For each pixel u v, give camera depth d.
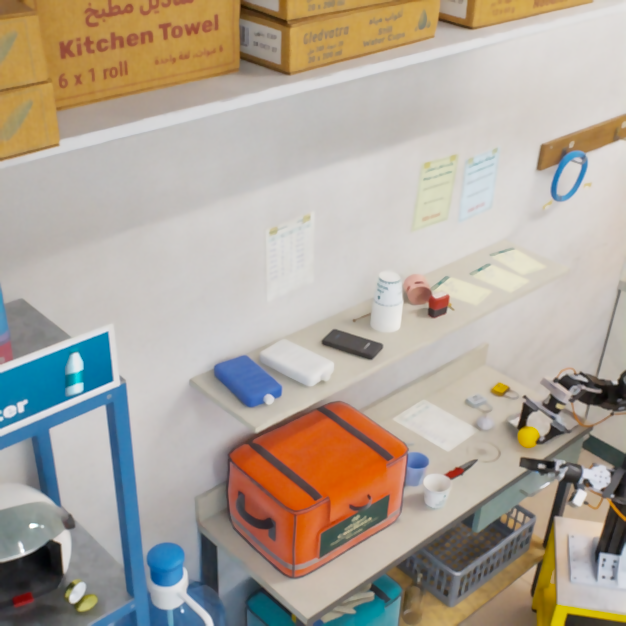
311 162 2.139
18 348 1.616
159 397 2.157
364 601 2.641
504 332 3.147
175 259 1.995
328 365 2.206
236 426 2.400
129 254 1.904
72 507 2.131
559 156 2.828
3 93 1.152
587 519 3.685
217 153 1.938
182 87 1.459
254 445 2.342
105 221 1.826
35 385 1.421
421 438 2.787
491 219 2.767
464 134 2.484
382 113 2.226
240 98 1.436
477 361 3.078
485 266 2.708
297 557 2.260
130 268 1.923
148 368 2.090
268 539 2.305
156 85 1.440
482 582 3.024
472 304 2.527
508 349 3.223
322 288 2.378
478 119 2.496
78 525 1.999
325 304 2.417
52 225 1.748
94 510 2.185
